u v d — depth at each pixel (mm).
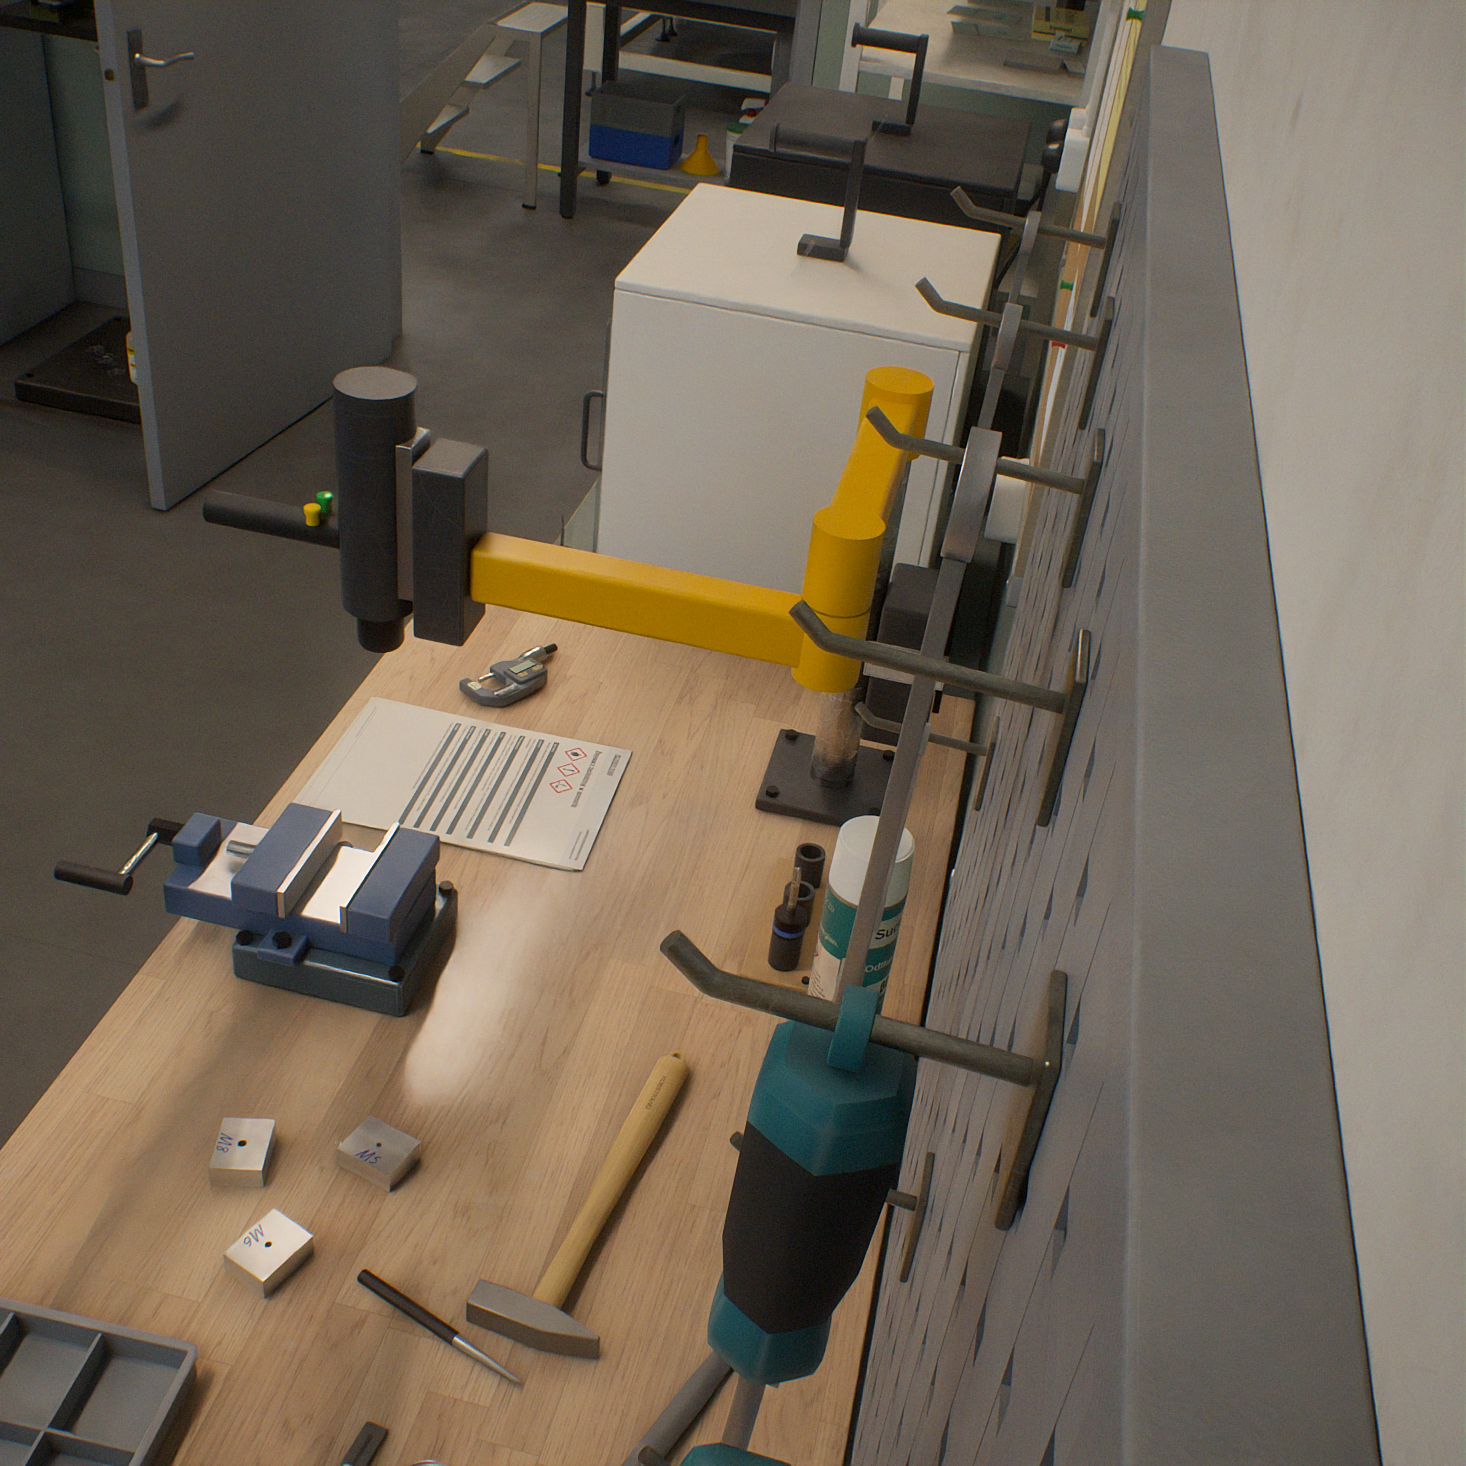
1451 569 194
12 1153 1251
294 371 4238
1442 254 230
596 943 1512
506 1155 1299
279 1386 1116
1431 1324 151
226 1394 1107
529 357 4849
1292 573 287
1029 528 1321
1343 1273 172
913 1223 542
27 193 4502
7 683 3232
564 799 1679
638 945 1516
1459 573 191
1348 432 266
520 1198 1266
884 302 1897
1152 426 356
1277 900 223
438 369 4708
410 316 5014
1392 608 216
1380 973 188
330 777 1668
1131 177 630
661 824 1668
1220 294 435
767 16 5401
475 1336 1163
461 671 1860
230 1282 1178
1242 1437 155
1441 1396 145
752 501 1989
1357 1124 185
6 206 4423
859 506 1287
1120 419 425
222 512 1347
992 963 471
